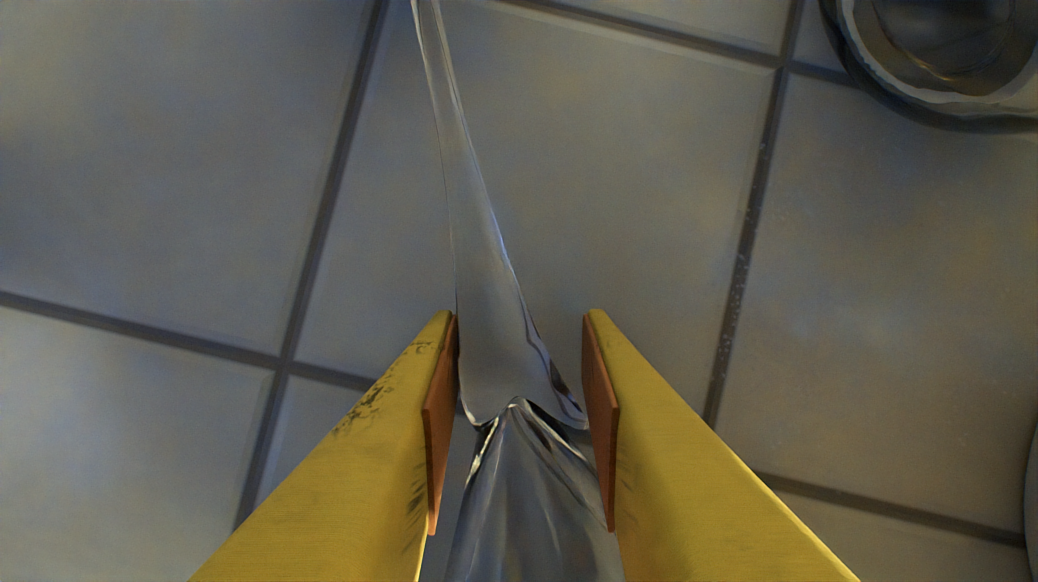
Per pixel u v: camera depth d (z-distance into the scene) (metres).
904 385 0.186
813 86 0.193
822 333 0.187
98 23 0.188
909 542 0.183
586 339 0.146
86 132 0.185
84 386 0.180
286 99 0.188
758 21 0.194
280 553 0.069
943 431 0.186
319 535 0.072
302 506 0.077
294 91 0.188
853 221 0.190
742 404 0.185
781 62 0.193
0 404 0.179
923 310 0.188
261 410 0.181
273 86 0.188
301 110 0.188
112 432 0.179
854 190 0.191
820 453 0.184
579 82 0.191
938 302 0.189
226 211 0.185
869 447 0.185
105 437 0.179
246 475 0.179
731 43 0.193
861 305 0.188
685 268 0.187
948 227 0.191
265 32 0.189
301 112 0.187
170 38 0.188
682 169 0.190
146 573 0.176
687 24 0.193
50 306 0.181
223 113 0.187
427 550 0.179
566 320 0.185
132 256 0.183
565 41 0.191
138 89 0.187
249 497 0.179
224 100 0.187
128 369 0.180
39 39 0.187
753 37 0.193
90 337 0.181
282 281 0.184
